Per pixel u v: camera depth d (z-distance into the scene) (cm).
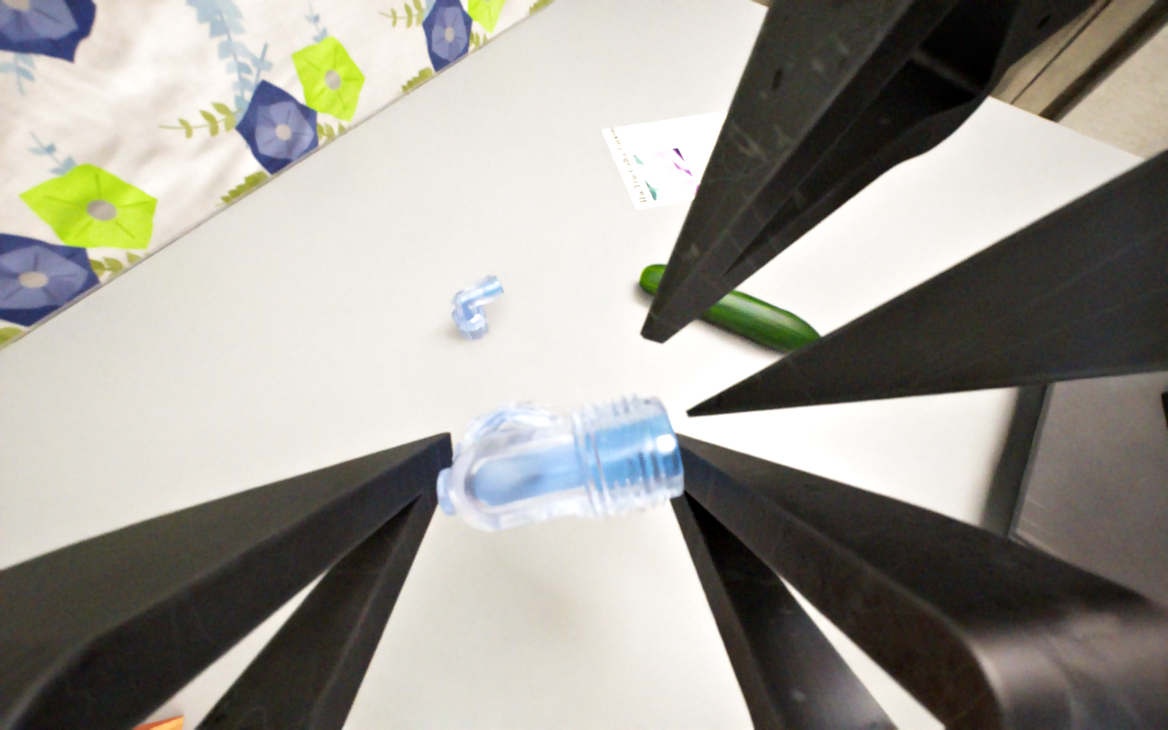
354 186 49.3
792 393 6.2
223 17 38.3
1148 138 124.9
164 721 27.3
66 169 35.7
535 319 42.5
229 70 40.7
